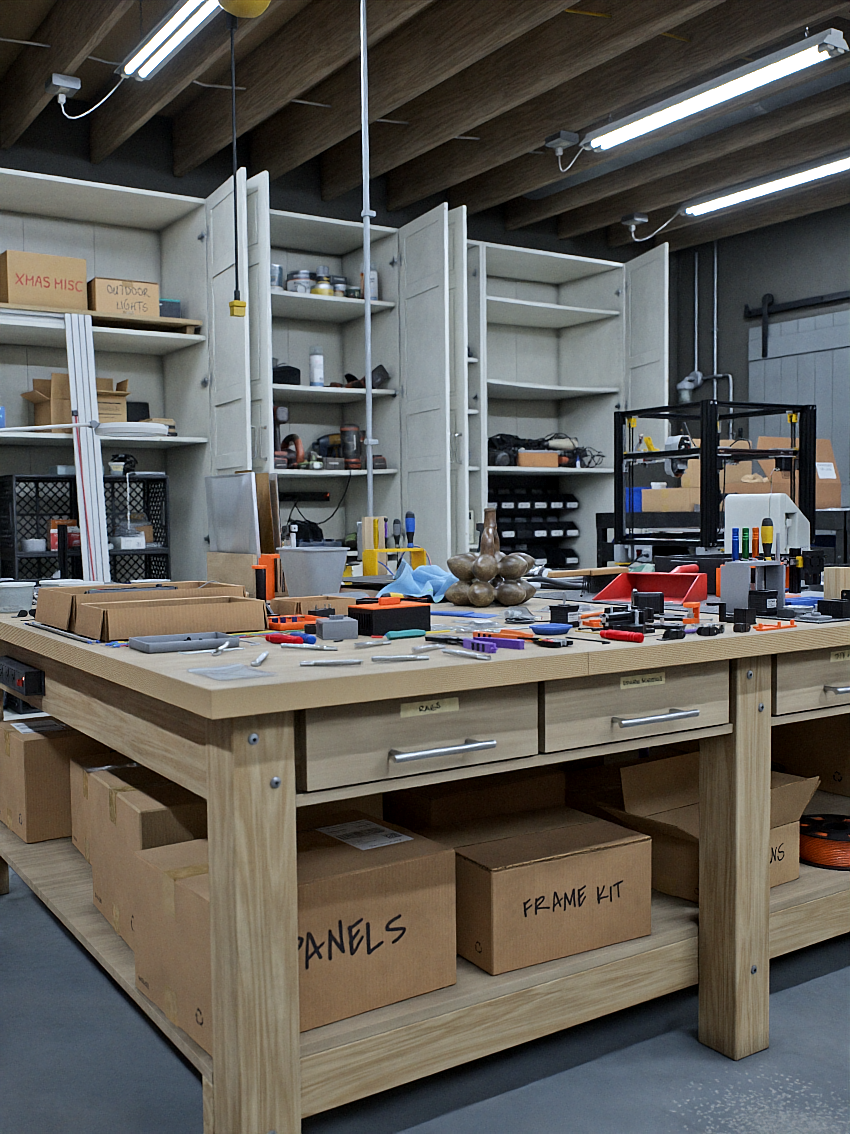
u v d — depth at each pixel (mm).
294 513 5849
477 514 5848
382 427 5655
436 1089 1872
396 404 5534
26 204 4907
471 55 4056
